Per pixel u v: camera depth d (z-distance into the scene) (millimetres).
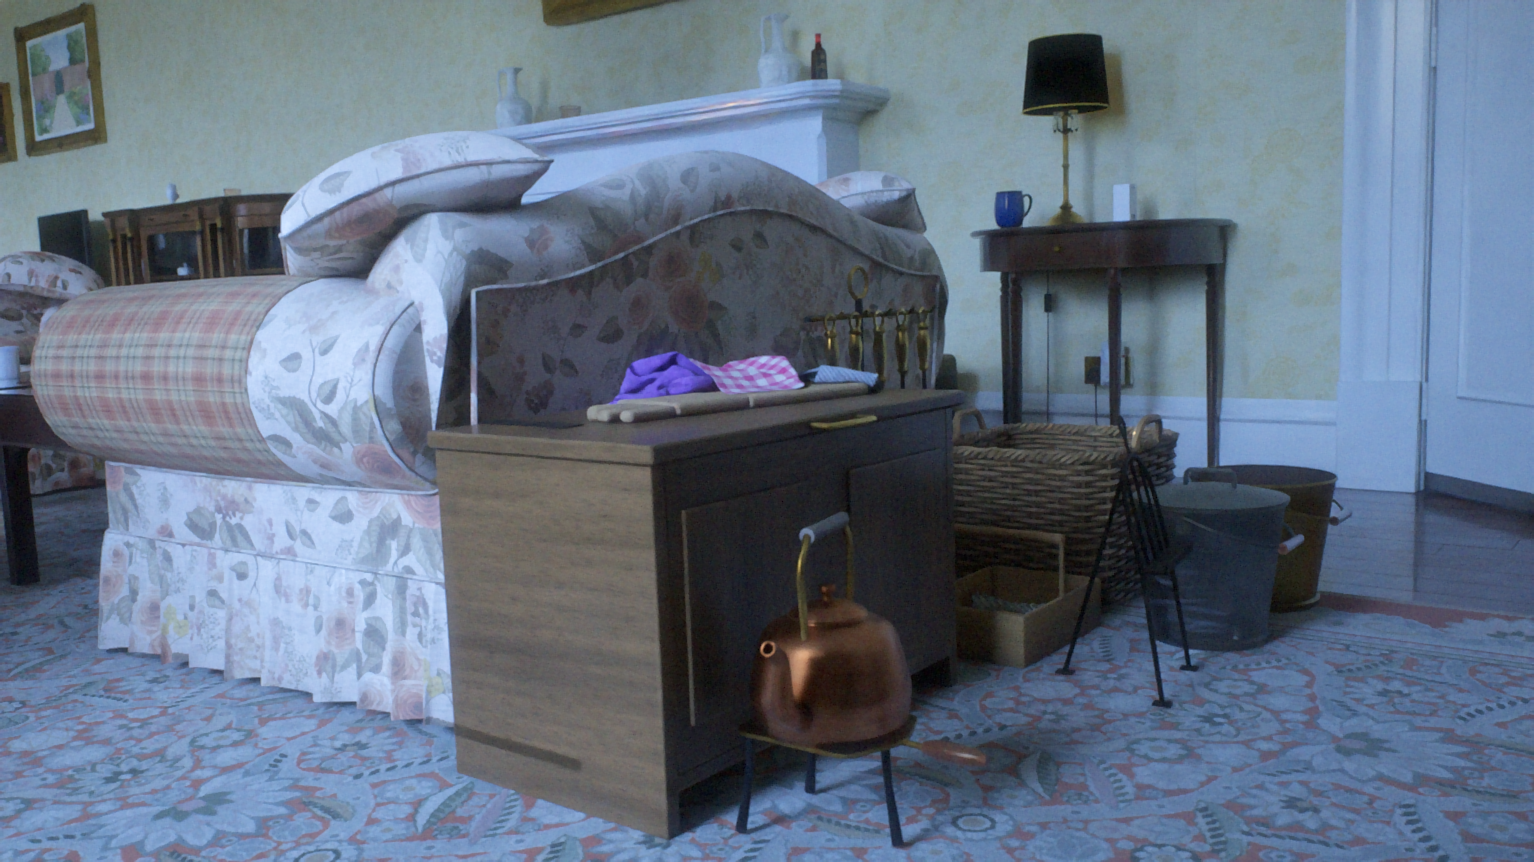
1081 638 2164
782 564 1565
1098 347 3983
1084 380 3986
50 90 8003
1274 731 1699
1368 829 1395
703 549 1445
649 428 1525
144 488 2210
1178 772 1572
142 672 2166
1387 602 2321
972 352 4256
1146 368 3896
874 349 2253
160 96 7245
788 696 1297
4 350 3368
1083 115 3925
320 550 1942
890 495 1755
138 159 7479
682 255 2100
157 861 1426
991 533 2173
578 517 1457
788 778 1598
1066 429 2702
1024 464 2331
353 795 1595
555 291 1860
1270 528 2035
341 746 1771
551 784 1541
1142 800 1493
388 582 1835
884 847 1394
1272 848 1358
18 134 8399
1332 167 3507
